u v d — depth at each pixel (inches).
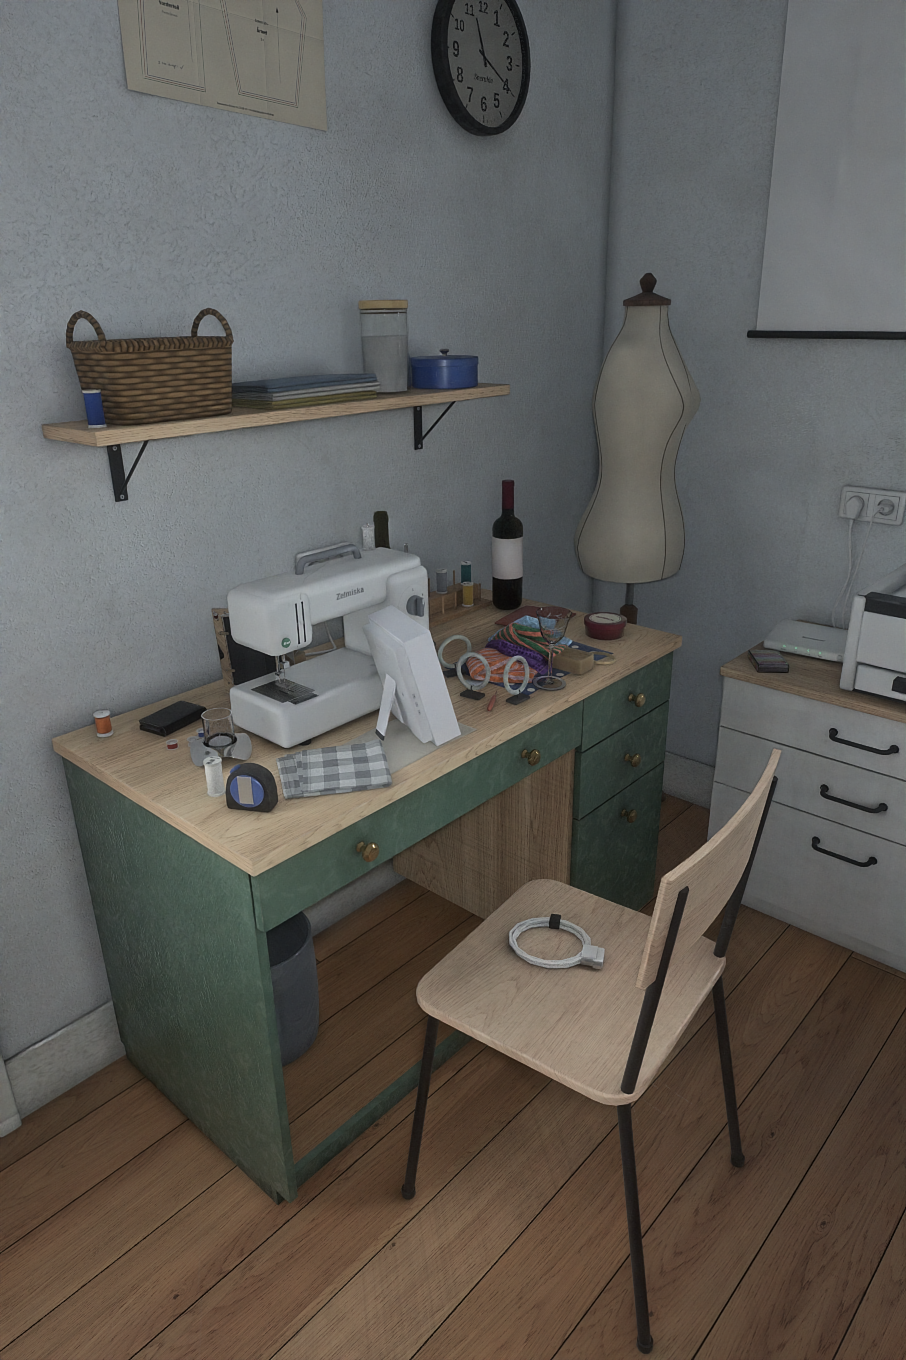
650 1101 69.58
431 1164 64.78
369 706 64.81
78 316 54.67
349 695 63.02
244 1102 60.30
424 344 81.04
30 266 55.08
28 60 52.17
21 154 53.15
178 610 68.91
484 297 85.26
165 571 67.25
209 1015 59.86
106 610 64.49
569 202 90.98
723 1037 60.37
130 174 58.16
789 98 80.85
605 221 96.08
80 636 63.50
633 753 79.77
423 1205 61.80
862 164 78.58
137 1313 55.25
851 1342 52.94
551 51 83.80
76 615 62.89
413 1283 56.77
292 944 78.34
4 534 57.90
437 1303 55.59
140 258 60.02
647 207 93.21
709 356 93.54
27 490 58.30
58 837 66.04
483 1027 52.80
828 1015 77.59
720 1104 69.18
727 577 99.60
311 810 53.36
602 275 98.01
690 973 56.74
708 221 89.49
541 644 74.65
